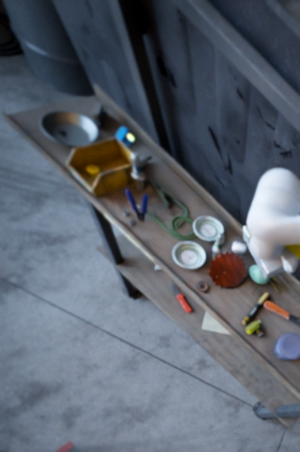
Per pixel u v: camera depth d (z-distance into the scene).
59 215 1.531
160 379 1.447
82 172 0.805
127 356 1.423
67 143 0.780
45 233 1.471
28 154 1.580
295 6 0.411
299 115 0.457
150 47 0.667
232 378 1.599
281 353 0.795
